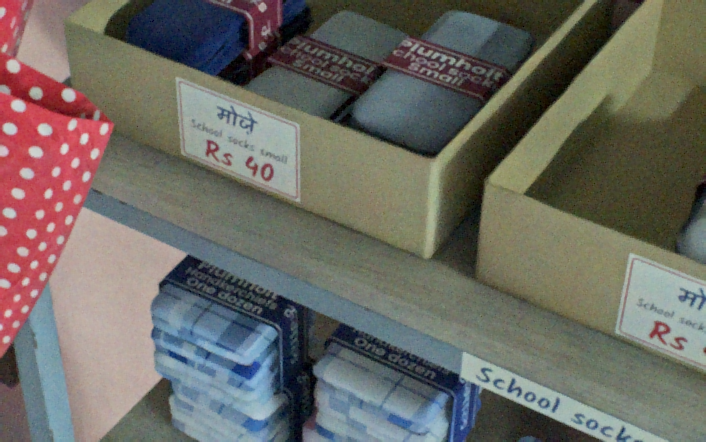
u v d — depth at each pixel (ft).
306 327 3.851
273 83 3.126
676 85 3.324
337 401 3.639
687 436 2.579
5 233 2.443
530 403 2.757
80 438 6.116
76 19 3.083
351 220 2.920
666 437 2.609
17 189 2.349
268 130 2.899
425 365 3.605
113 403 5.813
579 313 2.727
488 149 2.940
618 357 2.682
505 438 4.080
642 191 3.033
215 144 3.009
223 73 3.320
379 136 2.889
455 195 2.870
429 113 2.894
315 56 3.201
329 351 3.651
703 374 2.649
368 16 3.519
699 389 2.626
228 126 2.956
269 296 3.781
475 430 4.101
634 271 2.595
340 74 3.151
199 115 2.985
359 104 2.914
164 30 3.106
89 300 5.485
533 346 2.700
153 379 5.556
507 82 2.912
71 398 5.968
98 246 5.253
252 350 3.668
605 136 3.174
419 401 3.521
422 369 3.595
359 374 3.585
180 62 3.074
